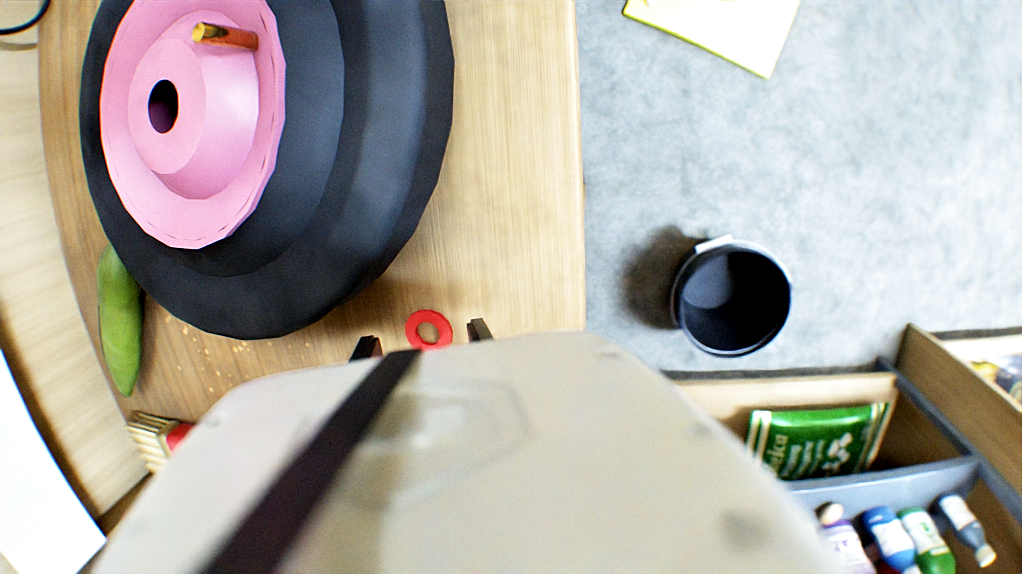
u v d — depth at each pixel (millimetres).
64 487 229
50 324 258
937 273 996
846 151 932
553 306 208
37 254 243
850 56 844
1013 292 964
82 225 234
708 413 1111
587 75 961
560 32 164
